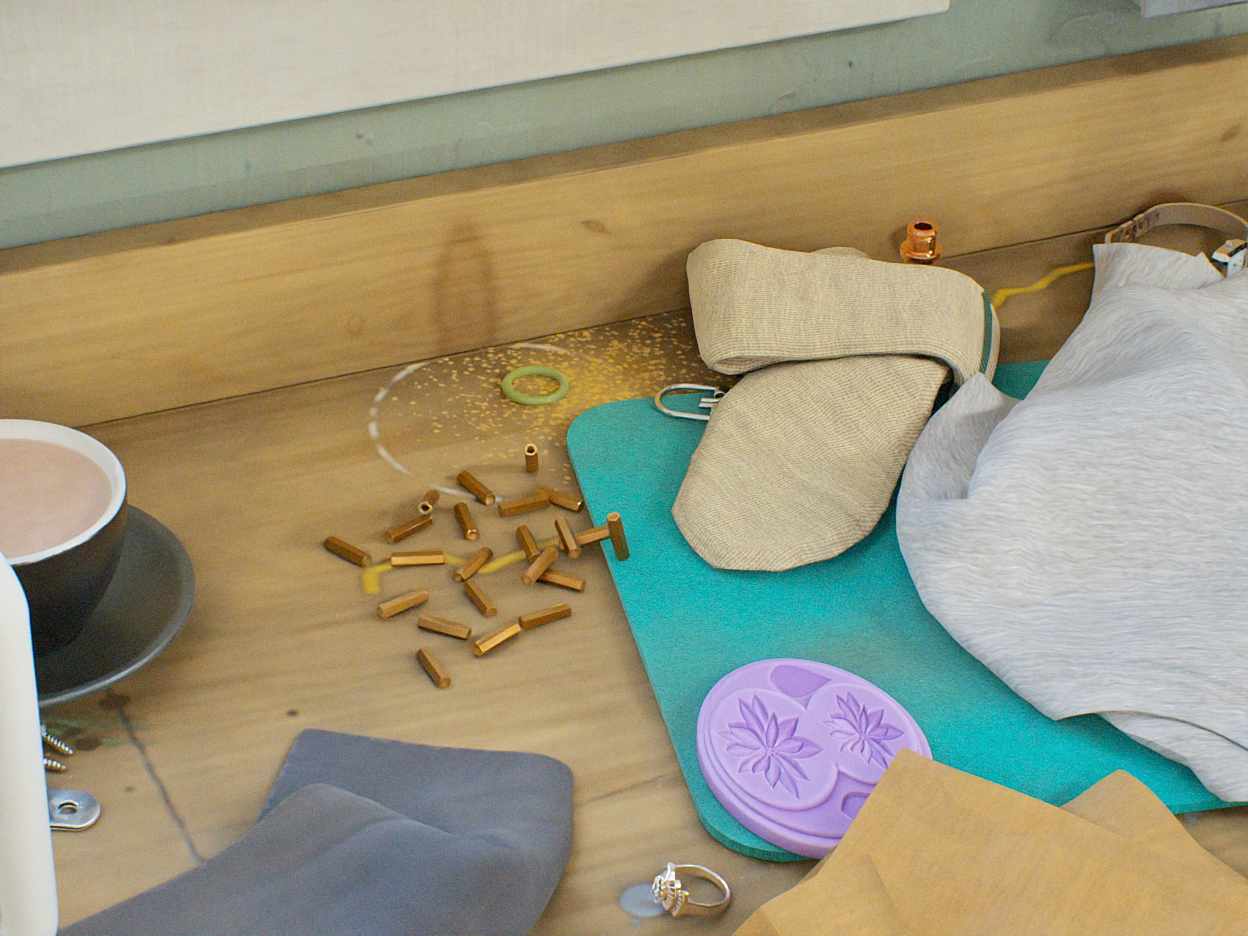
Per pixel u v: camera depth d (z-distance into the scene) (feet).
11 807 2.697
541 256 3.825
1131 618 3.326
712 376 3.832
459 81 3.658
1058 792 3.161
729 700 3.217
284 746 3.212
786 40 3.881
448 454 3.672
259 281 3.682
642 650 3.339
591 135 3.842
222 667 3.319
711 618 3.391
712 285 3.801
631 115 3.849
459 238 3.762
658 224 3.869
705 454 3.608
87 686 3.187
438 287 3.789
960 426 3.608
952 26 3.972
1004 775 3.181
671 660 3.326
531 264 3.825
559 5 3.656
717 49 3.782
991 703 3.280
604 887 3.045
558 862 3.015
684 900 2.991
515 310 3.853
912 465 3.540
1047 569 3.377
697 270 3.841
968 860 2.988
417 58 3.619
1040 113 4.016
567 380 3.794
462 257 3.779
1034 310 3.986
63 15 3.411
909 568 3.396
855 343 3.691
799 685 3.259
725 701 3.215
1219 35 4.156
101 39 3.445
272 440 3.686
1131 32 4.094
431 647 3.359
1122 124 4.081
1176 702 3.211
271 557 3.489
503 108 3.770
